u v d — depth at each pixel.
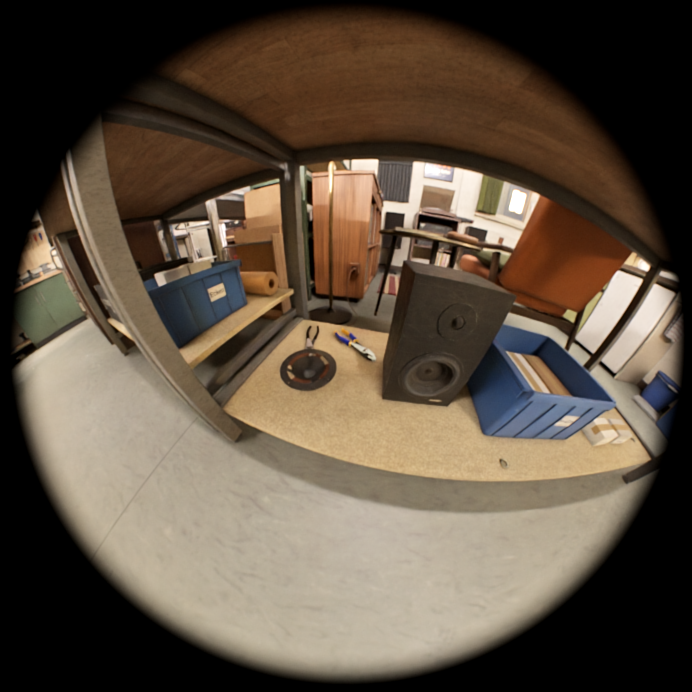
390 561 0.194
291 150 0.328
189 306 0.340
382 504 0.292
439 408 0.362
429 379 0.345
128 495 0.179
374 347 0.557
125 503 0.161
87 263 0.335
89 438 0.225
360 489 0.321
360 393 0.400
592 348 0.762
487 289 0.196
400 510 0.279
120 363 0.543
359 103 0.163
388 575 0.172
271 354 0.504
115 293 0.111
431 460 0.264
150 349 0.167
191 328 0.357
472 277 0.252
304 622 0.098
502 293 0.193
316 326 0.655
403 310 0.278
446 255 1.802
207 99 0.096
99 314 0.426
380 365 0.486
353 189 0.767
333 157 0.340
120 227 0.093
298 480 0.330
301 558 0.196
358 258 1.010
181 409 0.431
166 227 0.672
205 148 0.226
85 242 0.077
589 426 0.219
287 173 0.380
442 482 0.321
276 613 0.104
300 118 0.201
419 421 0.336
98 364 0.499
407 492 0.311
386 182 1.752
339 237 0.957
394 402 0.380
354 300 1.226
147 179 0.240
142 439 0.309
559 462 0.198
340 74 0.102
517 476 0.206
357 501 0.298
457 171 1.423
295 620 0.099
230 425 0.353
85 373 0.422
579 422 0.191
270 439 0.409
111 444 0.252
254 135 0.210
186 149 0.201
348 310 1.083
